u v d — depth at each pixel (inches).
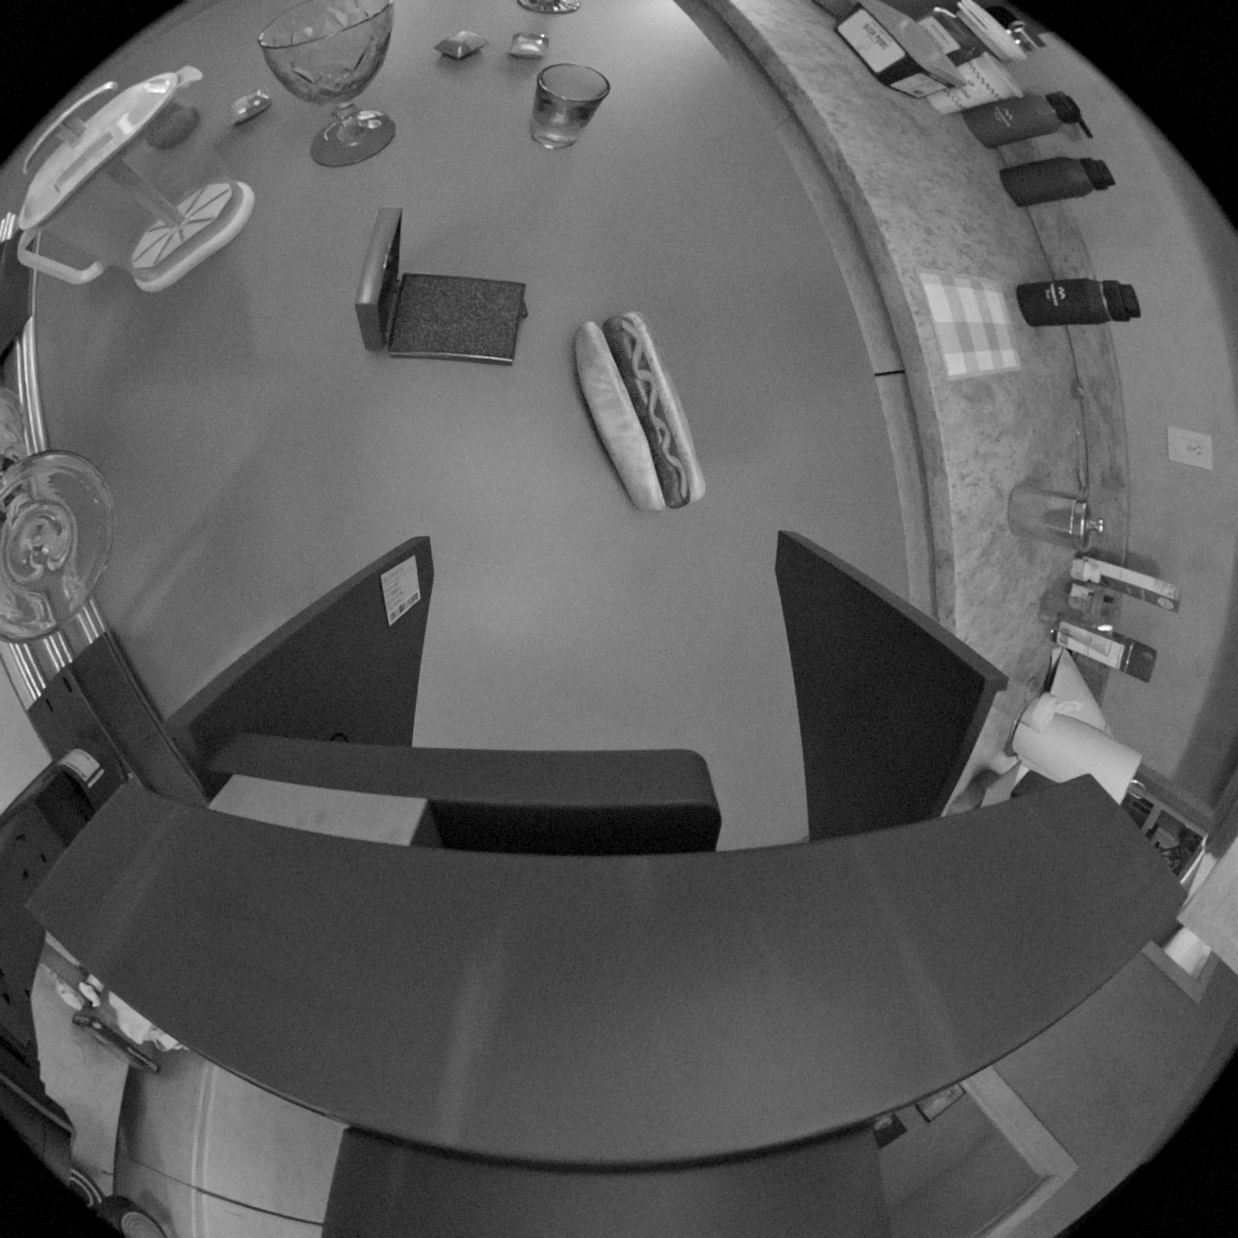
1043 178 8.12
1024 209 12.51
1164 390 11.00
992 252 13.13
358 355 10.30
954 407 15.20
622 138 9.41
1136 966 20.47
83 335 6.23
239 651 11.79
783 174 10.90
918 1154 59.28
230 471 10.16
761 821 20.21
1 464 2.59
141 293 6.79
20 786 20.48
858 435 15.28
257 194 7.01
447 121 7.83
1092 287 9.08
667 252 11.41
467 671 14.12
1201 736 14.11
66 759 7.80
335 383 10.38
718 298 12.32
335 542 11.82
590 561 14.10
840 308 13.38
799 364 13.76
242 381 9.41
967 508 17.11
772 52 7.44
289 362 9.72
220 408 9.44
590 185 9.99
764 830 20.52
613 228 10.75
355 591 2.83
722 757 18.09
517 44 6.20
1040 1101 16.20
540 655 14.61
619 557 14.31
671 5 5.96
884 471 16.12
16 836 3.90
